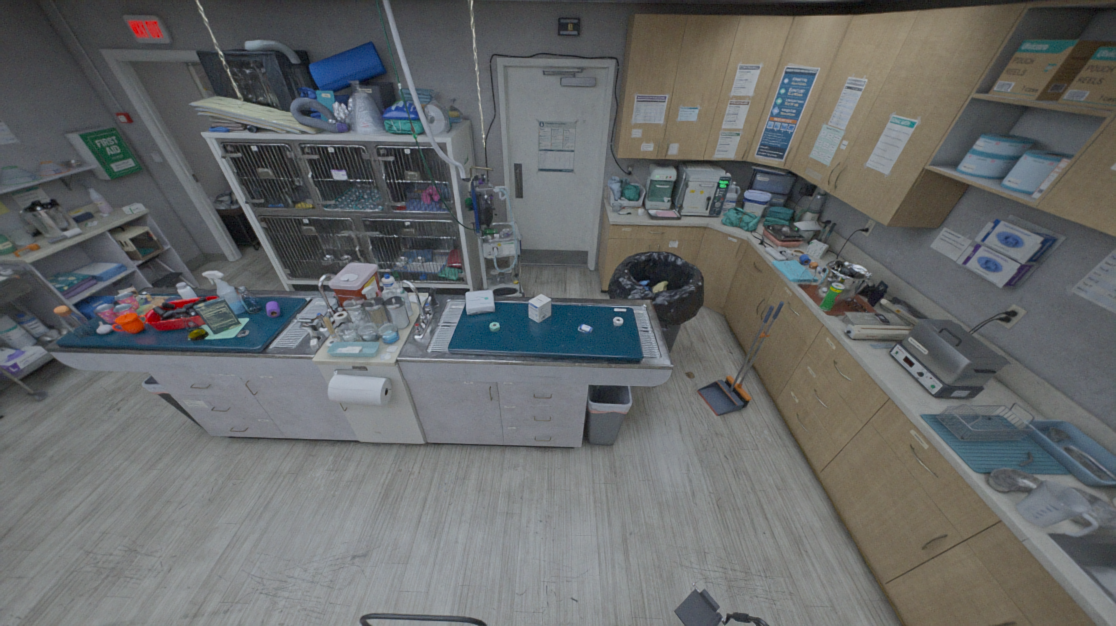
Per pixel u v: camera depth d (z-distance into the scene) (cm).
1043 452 156.5
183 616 181.0
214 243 448.0
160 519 216.8
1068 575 120.8
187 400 227.8
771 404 291.3
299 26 313.4
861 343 212.3
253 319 217.9
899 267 249.0
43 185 314.5
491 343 203.7
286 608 184.1
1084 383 160.9
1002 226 185.9
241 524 215.2
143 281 360.7
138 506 222.5
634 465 248.2
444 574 196.6
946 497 159.6
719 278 366.2
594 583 194.2
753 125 322.7
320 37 317.7
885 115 226.4
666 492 233.7
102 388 295.3
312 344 200.8
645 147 336.2
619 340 207.1
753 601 188.9
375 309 205.1
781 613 185.1
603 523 218.3
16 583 190.9
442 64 327.6
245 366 204.9
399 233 421.6
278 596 188.0
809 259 281.2
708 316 382.6
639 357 196.5
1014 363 183.9
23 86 301.2
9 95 293.7
